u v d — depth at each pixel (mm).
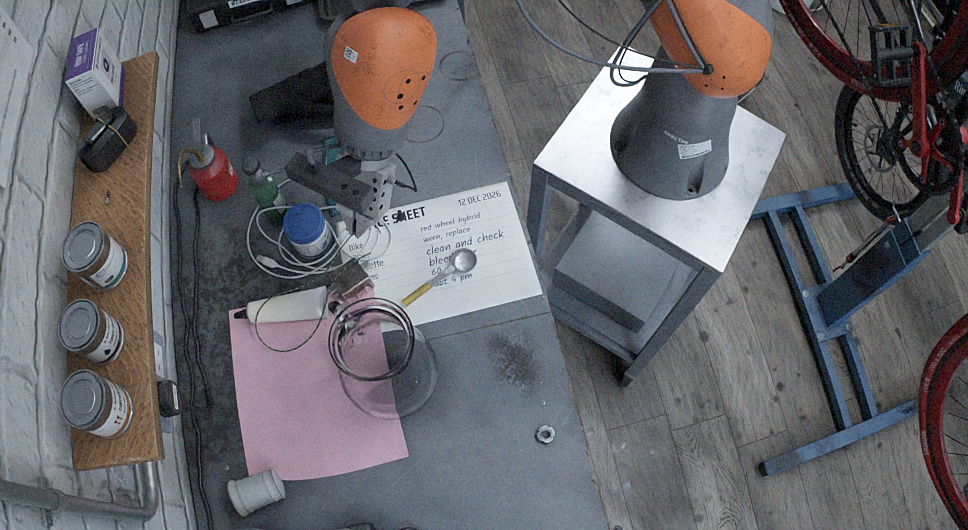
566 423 973
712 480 1833
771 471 1772
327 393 992
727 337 2002
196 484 936
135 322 680
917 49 830
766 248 2117
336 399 989
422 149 1156
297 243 1024
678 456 1865
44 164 680
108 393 594
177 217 1107
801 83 2396
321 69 1184
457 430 971
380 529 915
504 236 1090
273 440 964
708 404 1922
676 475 1843
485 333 1028
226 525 913
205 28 1276
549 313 1039
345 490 937
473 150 1154
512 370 1005
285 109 1148
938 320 2002
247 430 970
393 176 914
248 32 1282
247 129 1183
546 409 982
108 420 594
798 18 1216
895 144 1012
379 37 725
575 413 979
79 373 592
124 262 699
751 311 2033
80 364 661
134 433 632
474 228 1095
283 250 1086
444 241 1087
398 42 734
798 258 2102
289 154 1158
